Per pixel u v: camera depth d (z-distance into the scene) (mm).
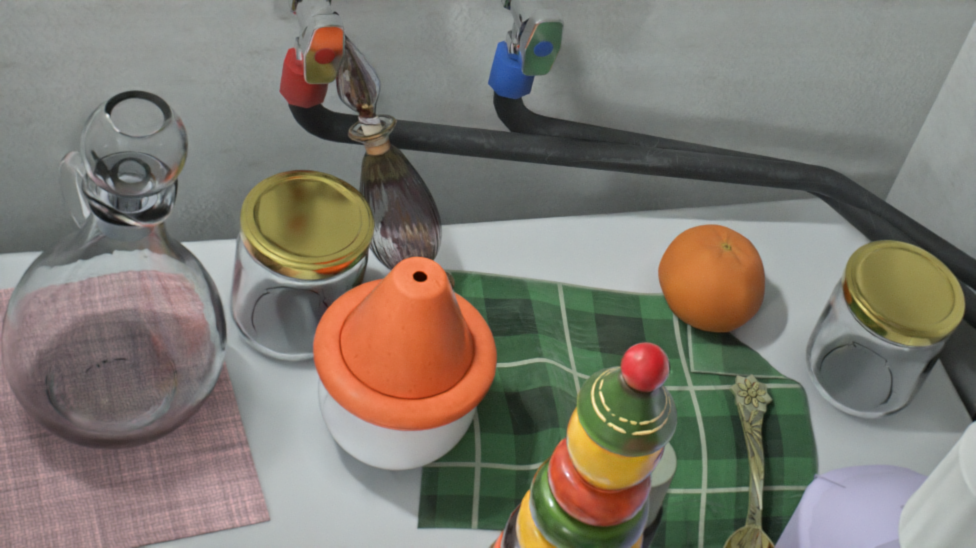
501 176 1073
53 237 994
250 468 813
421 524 811
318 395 814
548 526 616
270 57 944
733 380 926
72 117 932
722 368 929
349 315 804
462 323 790
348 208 850
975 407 1108
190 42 919
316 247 825
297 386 859
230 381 851
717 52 1050
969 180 1112
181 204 1006
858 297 881
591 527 614
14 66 894
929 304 888
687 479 867
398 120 927
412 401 776
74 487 783
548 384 883
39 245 995
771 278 995
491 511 825
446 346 776
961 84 1119
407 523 811
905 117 1153
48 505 772
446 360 779
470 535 813
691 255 926
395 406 771
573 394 888
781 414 914
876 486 645
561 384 887
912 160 1180
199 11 905
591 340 926
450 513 820
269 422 838
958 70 1122
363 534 801
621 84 1045
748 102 1093
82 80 915
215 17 911
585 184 1103
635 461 588
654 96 1062
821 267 1011
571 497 606
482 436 859
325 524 800
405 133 922
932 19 1089
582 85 1035
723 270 920
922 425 931
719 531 846
